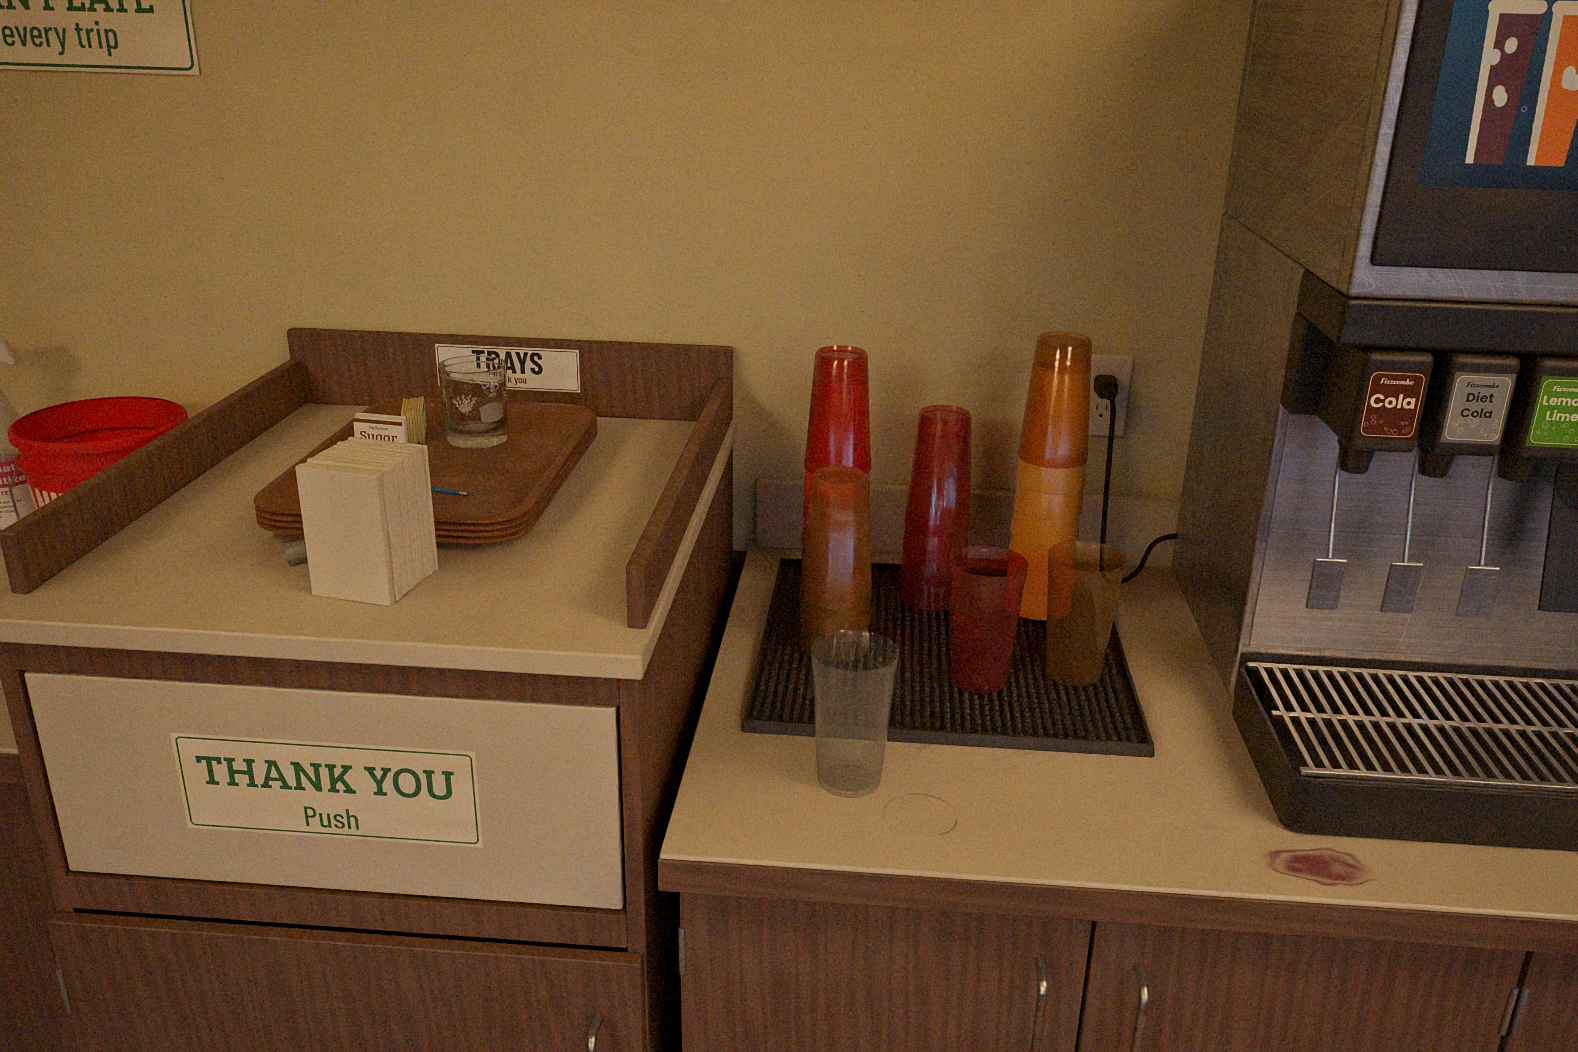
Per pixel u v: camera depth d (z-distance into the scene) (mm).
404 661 1190
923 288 1738
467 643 1184
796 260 1737
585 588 1297
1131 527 1812
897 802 1289
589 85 1672
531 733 1225
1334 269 1188
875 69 1638
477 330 1808
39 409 1733
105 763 1277
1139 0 1584
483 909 1307
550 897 1297
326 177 1744
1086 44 1608
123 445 1635
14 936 1476
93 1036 1388
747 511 1880
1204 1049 1279
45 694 1251
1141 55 1607
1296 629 1428
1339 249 1177
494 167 1721
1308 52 1297
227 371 1860
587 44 1653
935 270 1728
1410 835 1242
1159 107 1629
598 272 1764
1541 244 1118
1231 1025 1265
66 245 1808
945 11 1606
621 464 1634
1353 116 1158
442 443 1615
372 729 1237
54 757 1279
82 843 1317
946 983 1273
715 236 1733
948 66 1630
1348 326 1163
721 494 1729
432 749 1240
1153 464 1806
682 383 1781
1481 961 1214
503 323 1802
